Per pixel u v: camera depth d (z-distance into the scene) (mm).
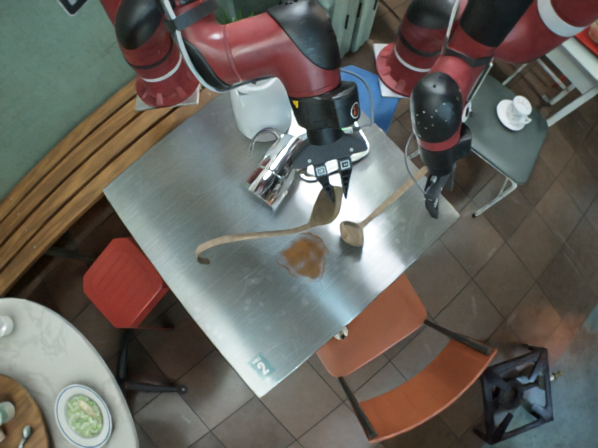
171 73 792
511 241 1576
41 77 902
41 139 1104
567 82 1760
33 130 1040
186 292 794
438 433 1415
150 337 1493
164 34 675
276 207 769
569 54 947
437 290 1535
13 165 1078
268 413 1438
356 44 1666
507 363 1312
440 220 826
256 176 736
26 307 781
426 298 1528
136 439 737
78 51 937
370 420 746
